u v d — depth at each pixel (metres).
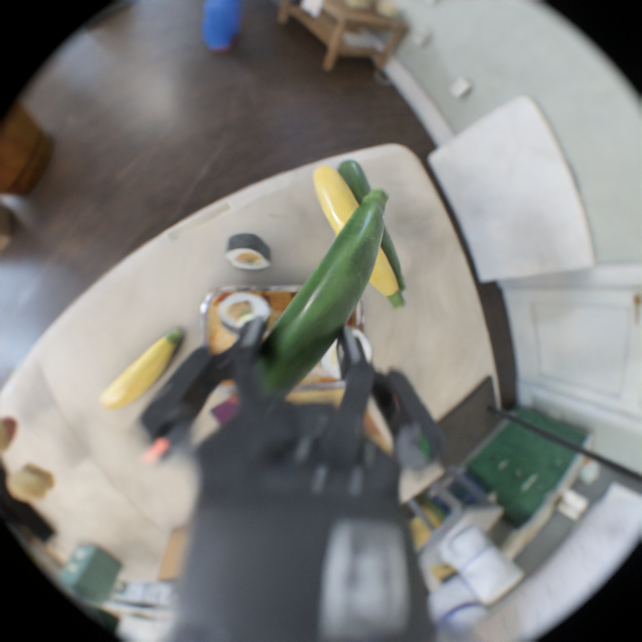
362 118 1.070
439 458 0.081
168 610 0.525
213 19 0.507
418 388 0.407
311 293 0.151
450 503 0.562
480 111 0.798
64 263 0.724
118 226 0.813
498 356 1.465
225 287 0.283
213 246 0.303
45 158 0.521
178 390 0.082
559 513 0.729
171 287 0.292
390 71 1.037
